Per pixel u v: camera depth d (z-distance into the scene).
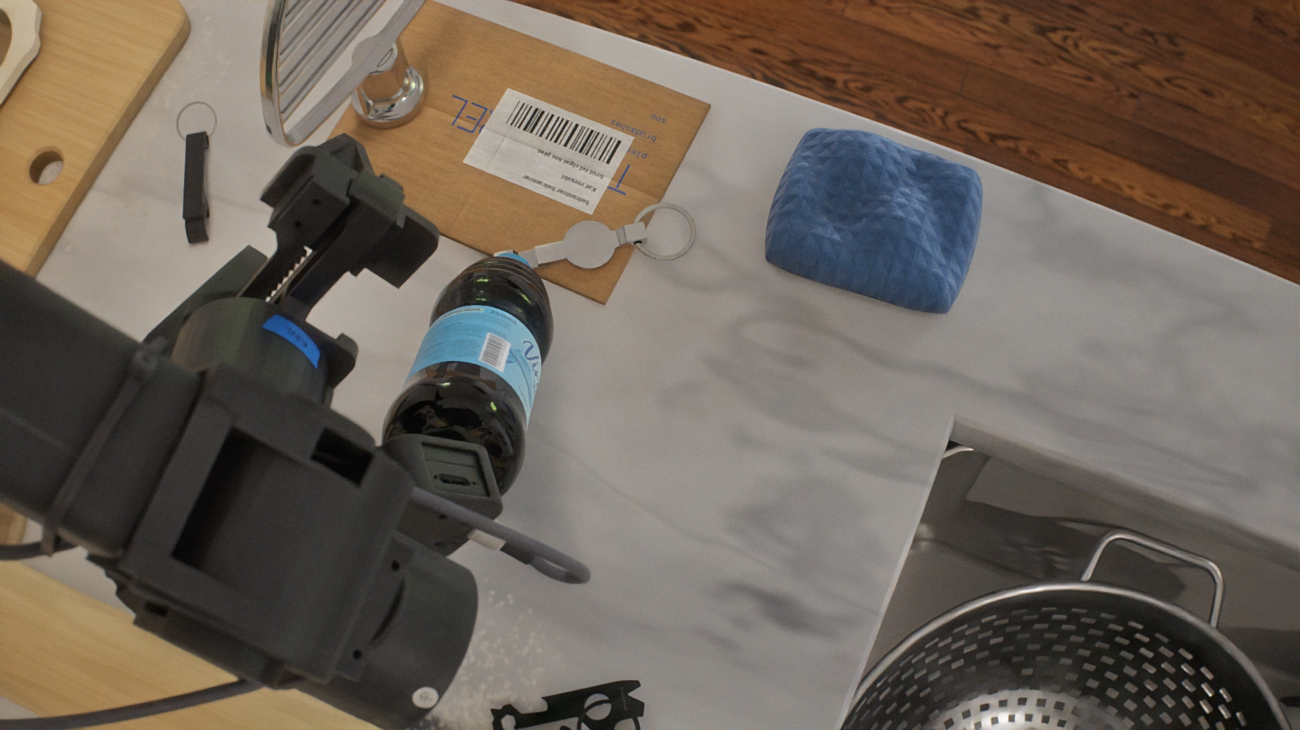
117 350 0.335
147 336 0.530
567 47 0.767
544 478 0.676
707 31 1.851
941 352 0.693
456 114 0.749
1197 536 0.696
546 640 0.647
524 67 0.759
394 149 0.742
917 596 0.865
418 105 0.744
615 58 0.763
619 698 0.628
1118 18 1.846
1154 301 0.700
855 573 0.654
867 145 0.697
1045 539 0.793
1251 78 1.806
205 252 0.728
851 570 0.654
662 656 0.642
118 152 0.754
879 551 0.657
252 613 0.341
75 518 0.326
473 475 0.516
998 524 0.802
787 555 0.658
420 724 0.633
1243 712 0.717
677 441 0.681
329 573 0.355
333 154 0.535
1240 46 1.826
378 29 0.777
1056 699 0.799
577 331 0.704
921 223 0.683
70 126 0.744
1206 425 0.673
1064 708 0.799
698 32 1.851
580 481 0.675
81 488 0.326
